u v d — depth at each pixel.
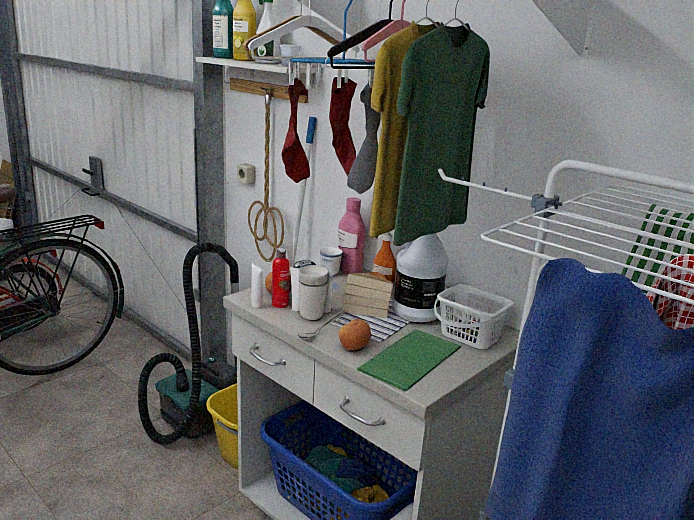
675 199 1.371
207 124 2.541
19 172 4.299
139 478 2.376
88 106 3.443
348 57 2.047
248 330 1.916
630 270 1.336
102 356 3.207
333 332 1.747
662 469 0.889
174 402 2.558
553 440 0.973
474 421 1.685
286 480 2.123
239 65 2.189
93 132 3.471
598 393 0.940
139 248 3.394
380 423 1.567
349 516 1.903
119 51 3.062
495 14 1.649
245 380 2.076
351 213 2.094
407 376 1.538
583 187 1.592
